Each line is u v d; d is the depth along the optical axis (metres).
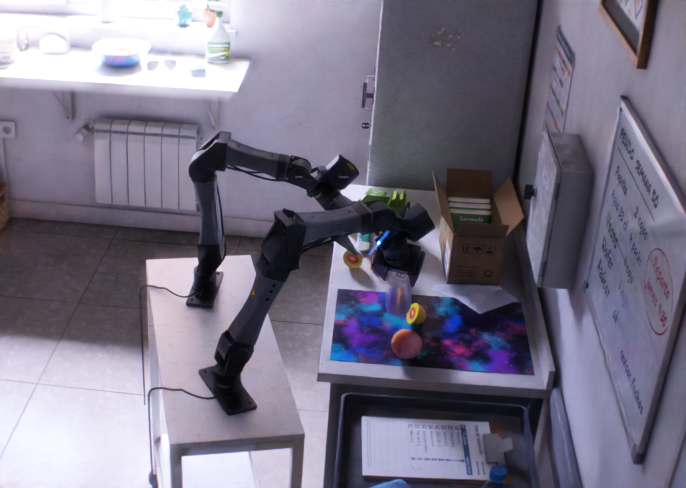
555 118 2.796
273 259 2.292
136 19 4.615
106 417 3.668
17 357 3.952
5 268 4.557
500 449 2.289
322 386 3.944
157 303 2.777
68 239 4.844
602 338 2.027
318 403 3.845
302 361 4.086
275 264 2.300
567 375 2.382
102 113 4.752
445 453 2.284
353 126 4.730
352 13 4.489
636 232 1.847
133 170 4.740
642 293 1.772
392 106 3.346
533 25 3.201
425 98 3.328
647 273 1.752
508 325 2.722
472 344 2.629
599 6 2.242
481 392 2.482
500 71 3.275
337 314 2.716
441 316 2.741
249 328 2.356
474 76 3.287
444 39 3.236
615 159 2.050
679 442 1.466
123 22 4.562
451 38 3.233
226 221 4.963
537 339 2.641
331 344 2.586
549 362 2.479
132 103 4.723
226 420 2.346
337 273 2.913
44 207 4.973
